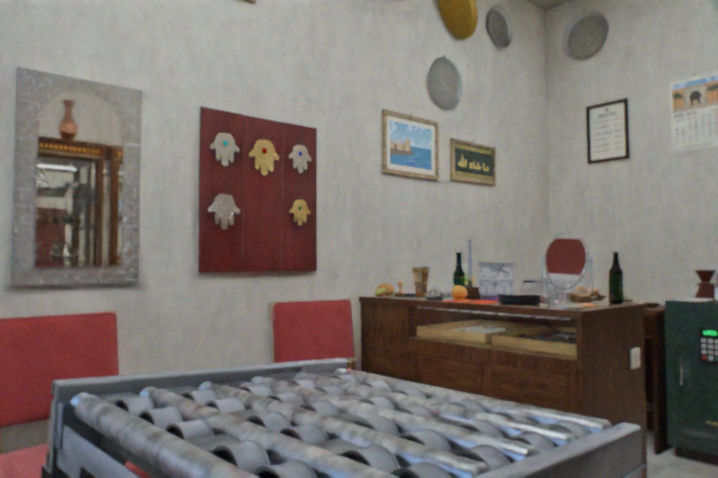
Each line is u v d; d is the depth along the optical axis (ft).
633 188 12.309
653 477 9.204
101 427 3.651
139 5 7.445
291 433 3.558
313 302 8.802
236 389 4.581
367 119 10.039
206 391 4.536
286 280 8.799
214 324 7.981
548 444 3.514
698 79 11.335
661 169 11.866
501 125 12.697
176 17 7.777
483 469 2.864
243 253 8.240
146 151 7.440
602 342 6.951
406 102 10.709
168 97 7.663
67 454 3.934
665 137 11.819
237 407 4.192
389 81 10.434
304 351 8.553
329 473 2.803
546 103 13.986
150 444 3.128
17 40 6.495
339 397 4.436
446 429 3.619
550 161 13.892
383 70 10.344
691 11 11.479
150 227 7.438
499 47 12.765
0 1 6.394
